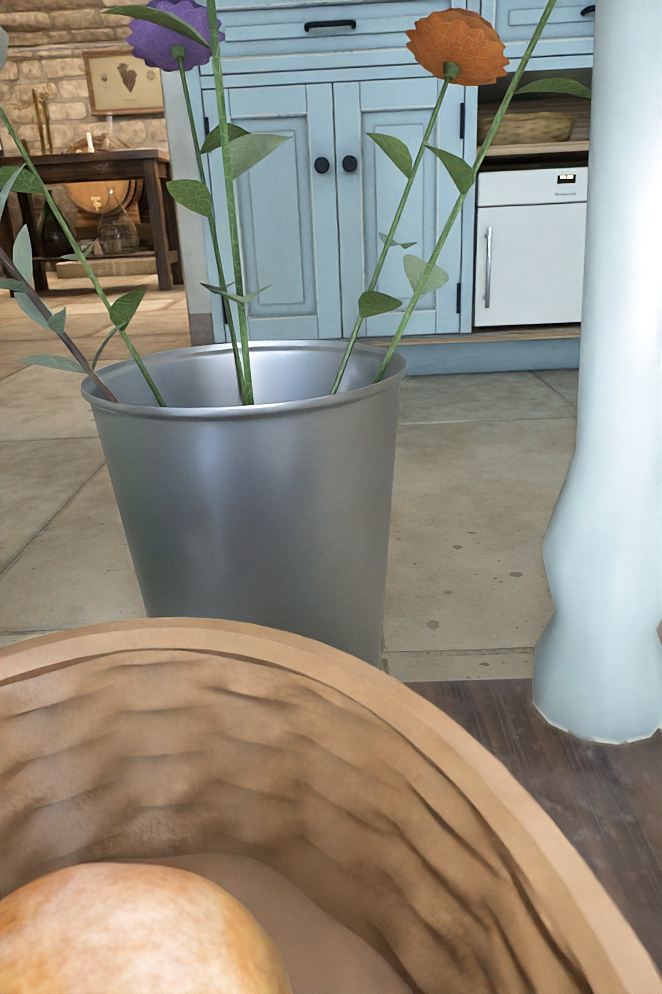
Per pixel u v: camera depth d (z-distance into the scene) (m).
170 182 0.522
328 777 0.211
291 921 0.208
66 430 1.502
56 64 6.373
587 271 0.238
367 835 0.203
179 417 0.372
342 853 0.207
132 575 0.868
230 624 0.224
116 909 0.153
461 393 1.640
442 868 0.174
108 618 0.776
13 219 6.873
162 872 0.169
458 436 1.333
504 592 0.788
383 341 1.758
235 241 0.331
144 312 3.428
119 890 0.159
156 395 0.504
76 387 1.899
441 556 0.877
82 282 5.453
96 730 0.227
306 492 0.401
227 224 1.661
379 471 0.438
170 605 0.445
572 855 0.139
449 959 0.176
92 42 6.322
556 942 0.140
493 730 0.289
